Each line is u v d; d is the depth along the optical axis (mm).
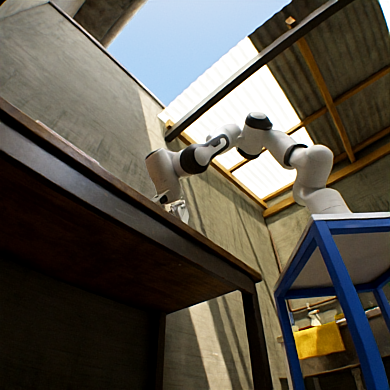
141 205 519
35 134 384
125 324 895
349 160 2596
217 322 1327
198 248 623
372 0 1383
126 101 1717
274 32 1571
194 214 1702
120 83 1775
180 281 793
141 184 1394
